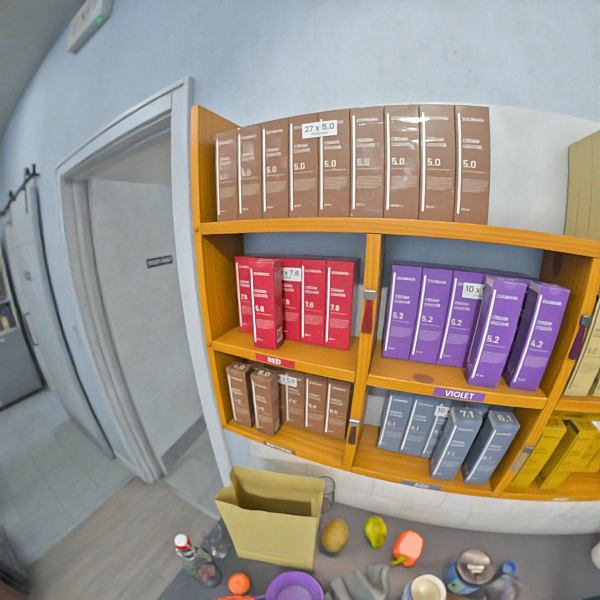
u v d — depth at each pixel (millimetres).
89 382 1287
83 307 1021
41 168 928
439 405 373
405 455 423
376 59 314
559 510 358
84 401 1382
